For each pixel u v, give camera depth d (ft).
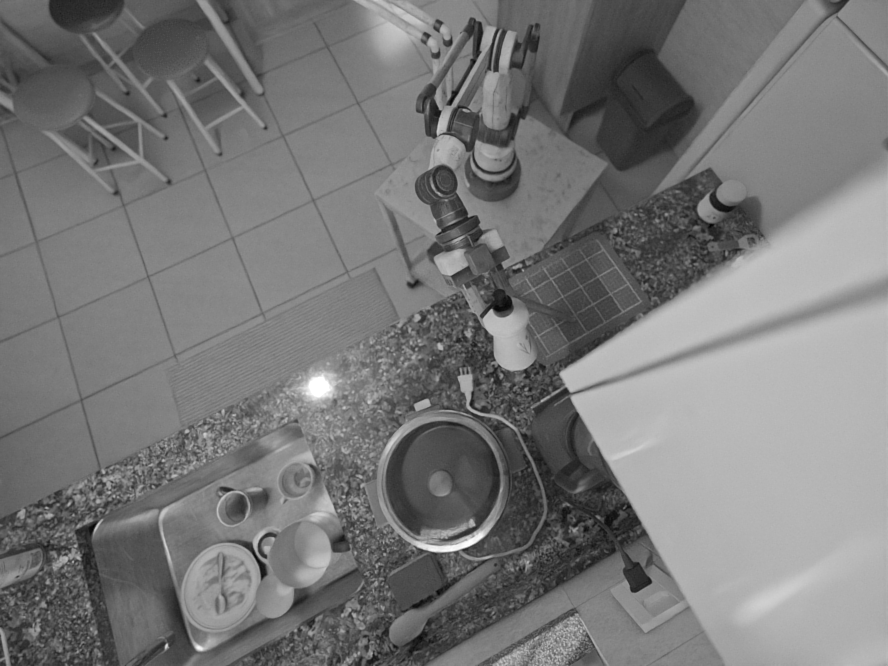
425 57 7.465
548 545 2.768
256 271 6.507
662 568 2.124
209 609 3.290
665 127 5.871
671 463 0.677
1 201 6.935
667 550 0.915
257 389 6.023
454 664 2.263
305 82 7.395
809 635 0.536
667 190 3.400
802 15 2.542
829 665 0.527
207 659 3.093
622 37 5.499
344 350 3.136
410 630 2.558
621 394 0.740
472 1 7.760
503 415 2.988
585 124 7.024
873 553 0.371
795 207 3.116
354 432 2.985
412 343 3.136
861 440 0.325
